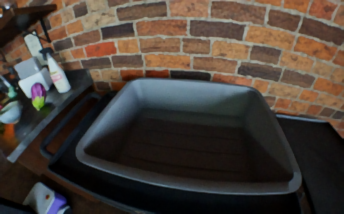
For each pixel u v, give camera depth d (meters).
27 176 1.021
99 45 0.553
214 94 0.459
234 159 0.346
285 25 0.309
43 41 0.582
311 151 0.374
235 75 0.508
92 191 0.272
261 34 0.365
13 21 0.306
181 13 0.397
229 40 0.420
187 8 0.379
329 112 0.439
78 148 0.253
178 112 0.521
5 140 0.335
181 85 0.469
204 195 0.282
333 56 0.289
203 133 0.432
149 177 0.206
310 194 0.246
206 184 0.190
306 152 0.376
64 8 0.429
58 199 0.749
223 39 0.424
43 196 0.701
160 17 0.422
